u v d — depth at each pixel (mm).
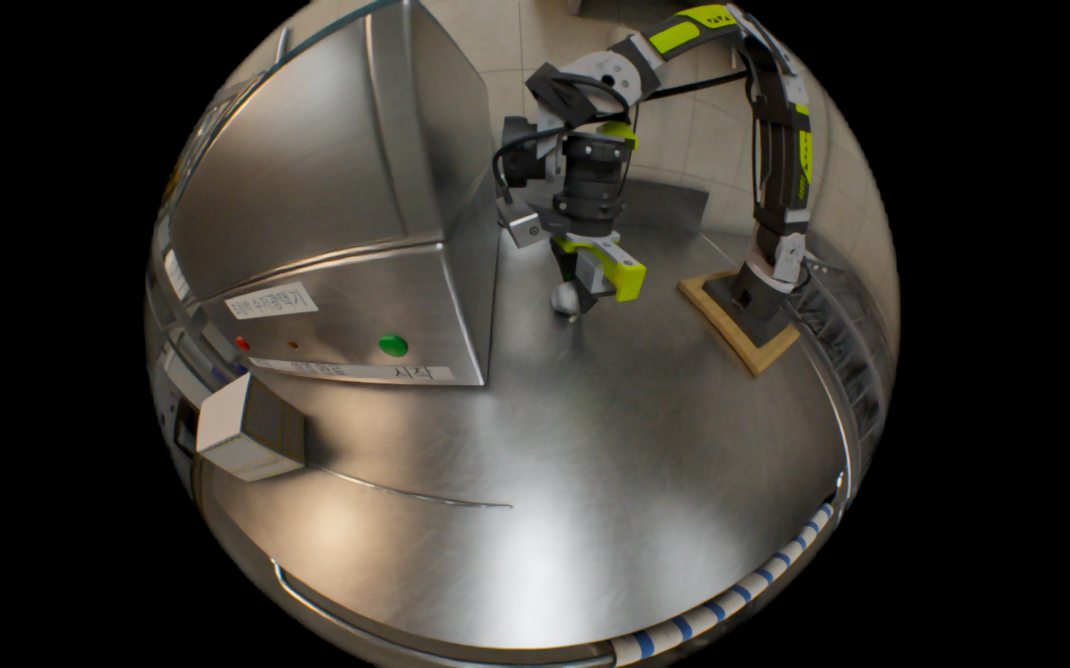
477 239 214
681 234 509
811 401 166
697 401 211
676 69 260
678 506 140
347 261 122
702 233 526
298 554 84
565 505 157
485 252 264
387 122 72
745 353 234
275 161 67
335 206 95
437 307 152
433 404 229
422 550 126
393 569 108
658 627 61
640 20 186
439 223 111
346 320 157
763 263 235
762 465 140
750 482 133
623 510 148
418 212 105
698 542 110
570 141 171
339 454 180
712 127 342
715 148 379
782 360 226
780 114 84
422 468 181
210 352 168
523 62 292
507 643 63
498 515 153
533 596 100
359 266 124
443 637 62
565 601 95
